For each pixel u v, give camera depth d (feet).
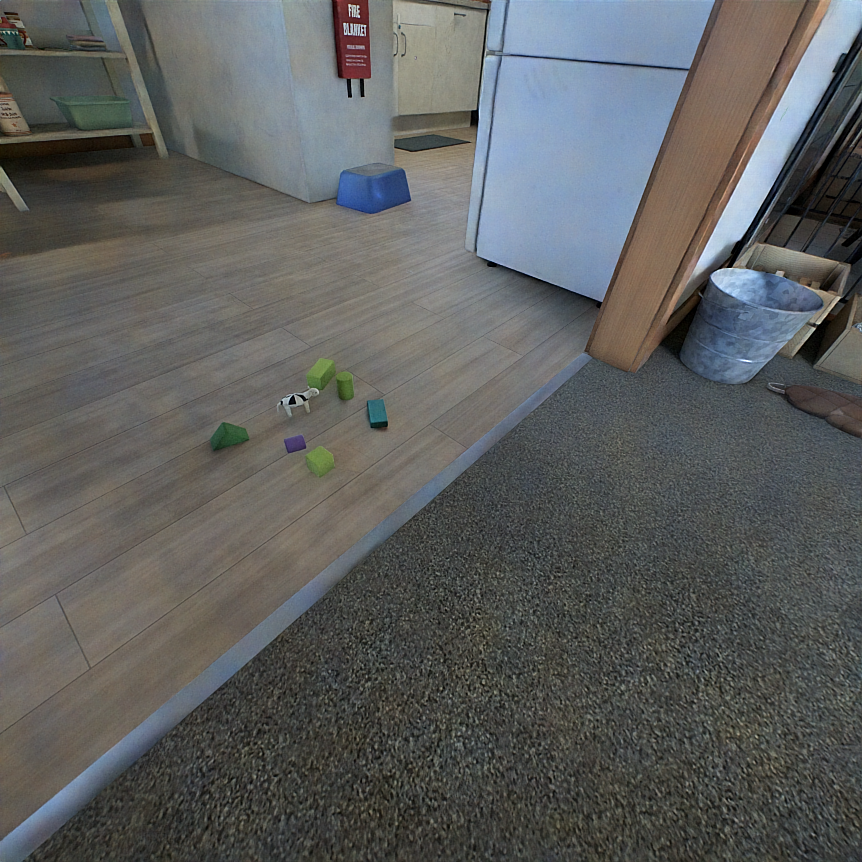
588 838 1.489
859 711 1.831
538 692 1.819
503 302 4.579
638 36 3.203
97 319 3.877
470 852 1.448
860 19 3.611
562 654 1.939
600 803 1.561
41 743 1.603
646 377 3.654
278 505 2.464
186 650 1.868
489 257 5.112
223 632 1.931
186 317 3.988
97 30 7.815
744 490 2.745
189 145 8.605
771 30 2.185
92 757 1.581
